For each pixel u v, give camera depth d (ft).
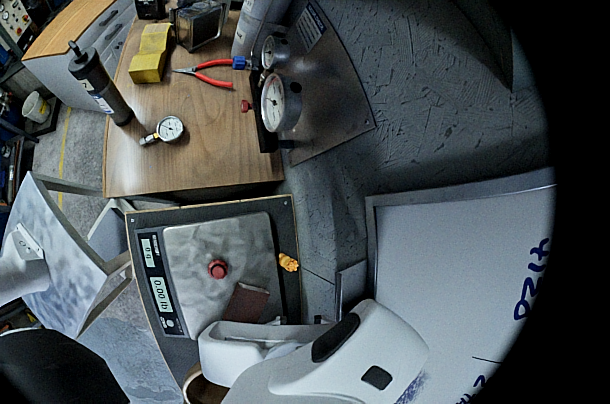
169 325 1.049
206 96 1.564
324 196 1.109
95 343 2.891
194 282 1.082
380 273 0.630
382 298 0.594
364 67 0.631
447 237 0.342
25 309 1.862
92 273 1.055
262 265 1.201
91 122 3.773
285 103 0.818
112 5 1.820
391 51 0.463
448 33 0.192
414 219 0.483
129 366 3.030
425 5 0.206
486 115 0.180
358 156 0.796
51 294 0.867
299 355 0.225
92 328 2.994
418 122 0.453
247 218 1.218
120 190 1.296
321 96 0.969
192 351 1.127
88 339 2.844
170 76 1.504
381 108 0.609
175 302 1.080
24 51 1.221
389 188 0.633
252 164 1.586
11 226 0.789
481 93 0.174
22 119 2.909
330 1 0.643
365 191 0.774
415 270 0.455
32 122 2.874
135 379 2.944
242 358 0.347
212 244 1.143
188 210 1.292
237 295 1.054
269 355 0.355
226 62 1.602
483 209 0.215
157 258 1.107
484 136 0.206
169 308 1.072
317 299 1.204
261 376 0.207
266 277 1.197
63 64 1.765
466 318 0.177
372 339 0.167
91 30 1.777
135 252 1.156
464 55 0.178
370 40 0.538
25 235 0.840
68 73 2.062
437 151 0.397
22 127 2.917
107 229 2.783
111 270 1.203
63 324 0.837
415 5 0.245
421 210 0.454
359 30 0.569
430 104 0.384
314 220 1.240
